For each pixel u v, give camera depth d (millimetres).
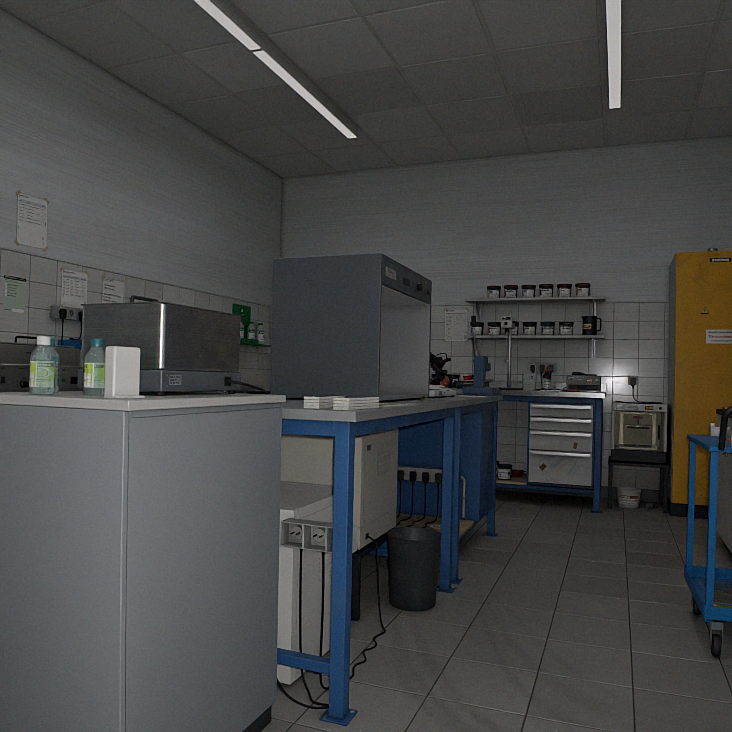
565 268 5502
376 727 1749
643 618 2604
